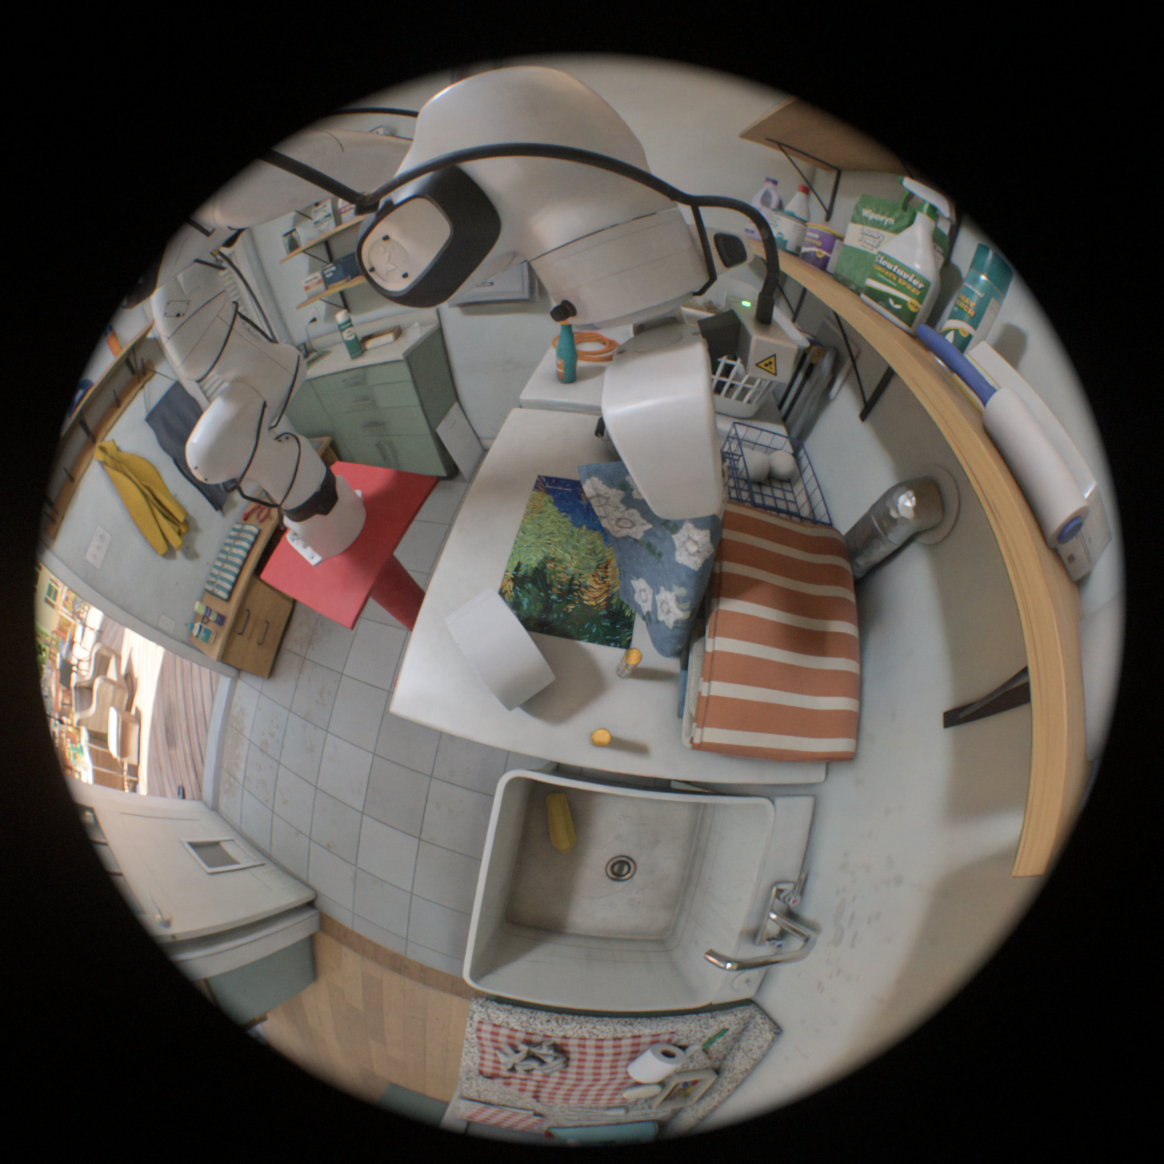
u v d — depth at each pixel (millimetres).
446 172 53
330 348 1199
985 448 80
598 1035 250
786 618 370
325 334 1160
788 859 443
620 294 115
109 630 1260
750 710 323
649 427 136
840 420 596
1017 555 65
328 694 1362
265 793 1094
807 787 546
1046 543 56
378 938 857
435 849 1115
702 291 126
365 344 1074
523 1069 161
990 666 196
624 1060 202
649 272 104
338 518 519
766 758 309
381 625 1519
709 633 365
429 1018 630
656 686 471
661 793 513
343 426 1458
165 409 495
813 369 676
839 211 272
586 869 697
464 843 1138
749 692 332
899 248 107
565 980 398
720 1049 191
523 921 622
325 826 1087
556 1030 257
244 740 1195
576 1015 301
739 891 457
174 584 841
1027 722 110
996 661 186
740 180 407
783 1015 191
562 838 665
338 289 765
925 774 262
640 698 464
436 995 732
